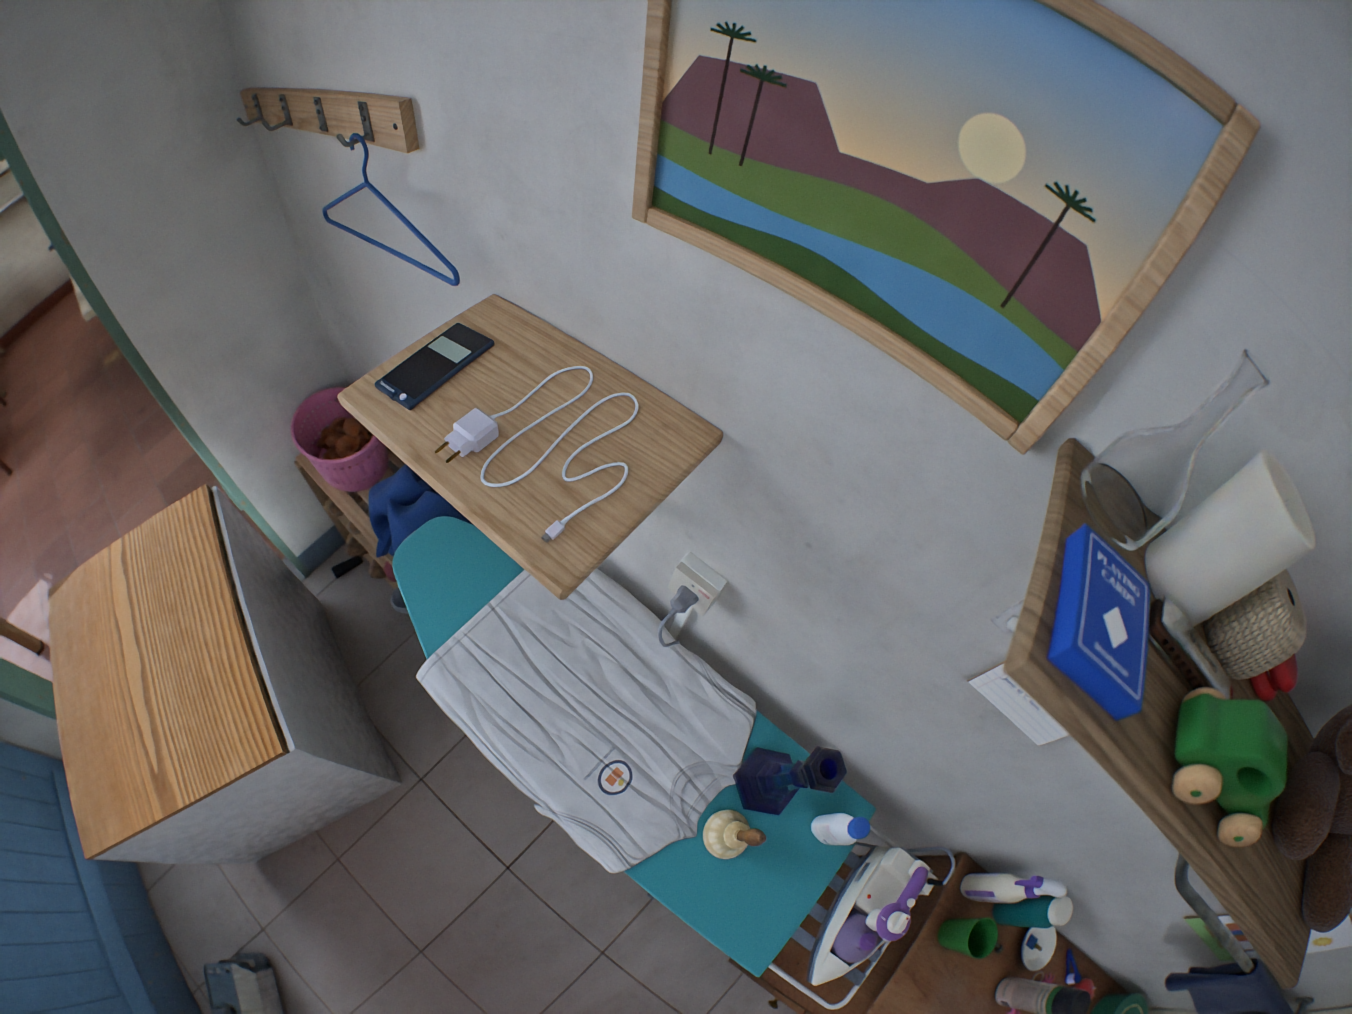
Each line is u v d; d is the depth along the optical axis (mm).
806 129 279
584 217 495
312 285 1199
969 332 297
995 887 618
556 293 615
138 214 744
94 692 919
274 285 1134
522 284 646
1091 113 137
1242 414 157
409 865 1466
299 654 1288
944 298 296
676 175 381
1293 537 112
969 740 576
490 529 514
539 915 1405
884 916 603
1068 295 222
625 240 483
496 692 893
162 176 731
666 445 566
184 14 511
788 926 701
